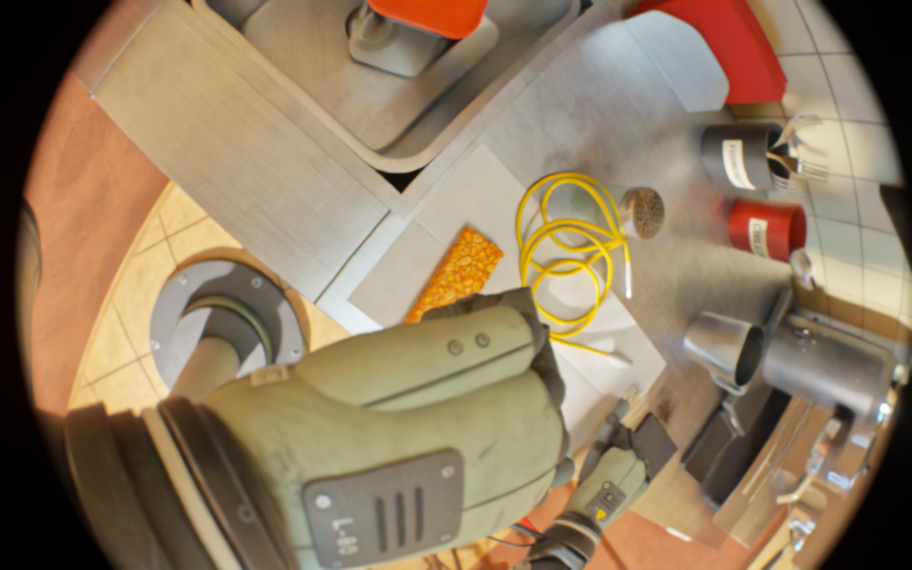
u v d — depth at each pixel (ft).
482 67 1.495
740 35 0.941
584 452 1.560
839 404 1.470
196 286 3.356
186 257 3.388
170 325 3.309
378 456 0.274
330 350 0.303
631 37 1.313
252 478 0.212
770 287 2.050
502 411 0.337
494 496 0.336
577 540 1.120
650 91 1.395
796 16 0.849
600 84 1.308
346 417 0.272
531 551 1.130
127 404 3.331
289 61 1.382
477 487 0.321
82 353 2.758
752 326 1.552
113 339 3.164
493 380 0.347
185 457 0.189
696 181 1.583
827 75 0.932
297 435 0.250
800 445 2.070
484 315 0.361
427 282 1.244
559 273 1.389
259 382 0.268
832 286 1.809
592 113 1.321
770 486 2.273
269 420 0.248
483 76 1.336
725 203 1.696
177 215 3.263
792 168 1.305
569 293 1.441
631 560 3.825
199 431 0.206
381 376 0.295
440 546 0.326
